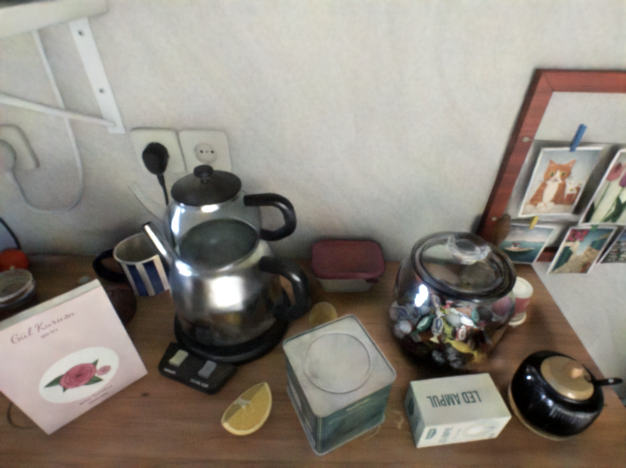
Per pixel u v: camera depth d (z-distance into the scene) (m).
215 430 0.482
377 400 0.438
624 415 0.508
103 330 0.456
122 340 0.484
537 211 0.657
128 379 0.524
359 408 0.426
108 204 0.695
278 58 0.528
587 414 0.432
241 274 0.488
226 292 0.485
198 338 0.536
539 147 0.609
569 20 0.493
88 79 0.550
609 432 0.489
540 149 0.611
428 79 0.543
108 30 0.508
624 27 0.497
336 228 0.724
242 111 0.578
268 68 0.537
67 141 0.615
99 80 0.547
